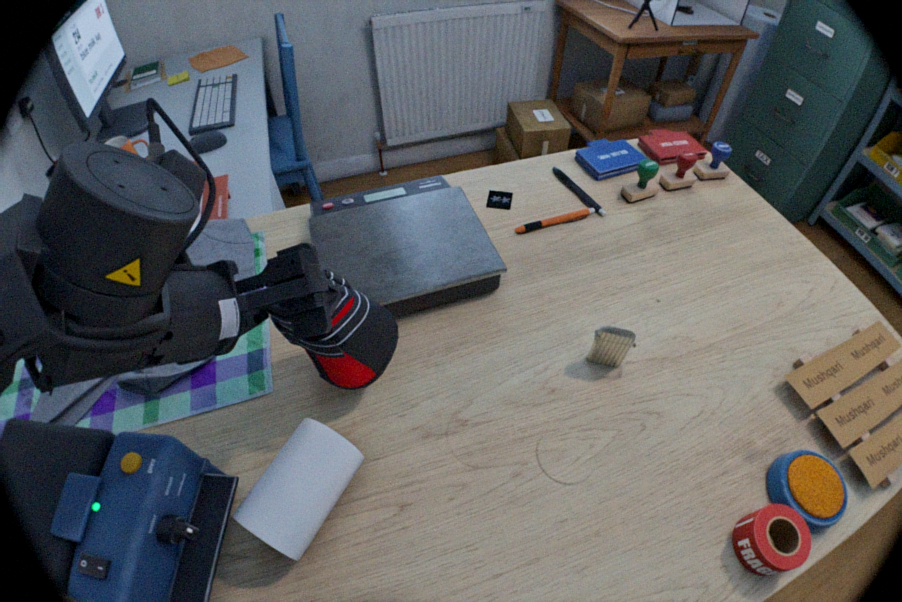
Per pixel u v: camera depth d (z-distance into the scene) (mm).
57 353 168
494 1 1814
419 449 439
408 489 414
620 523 394
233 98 1234
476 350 513
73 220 148
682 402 472
